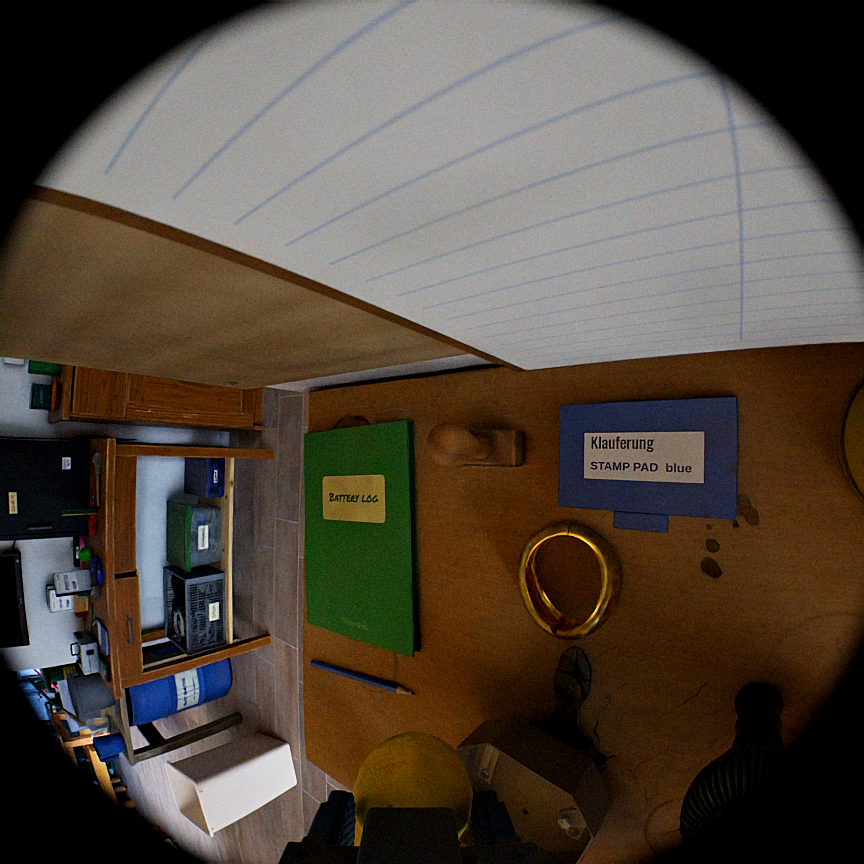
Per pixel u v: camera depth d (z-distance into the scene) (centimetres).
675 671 24.2
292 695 190.4
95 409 148.8
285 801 194.7
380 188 5.3
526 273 7.8
